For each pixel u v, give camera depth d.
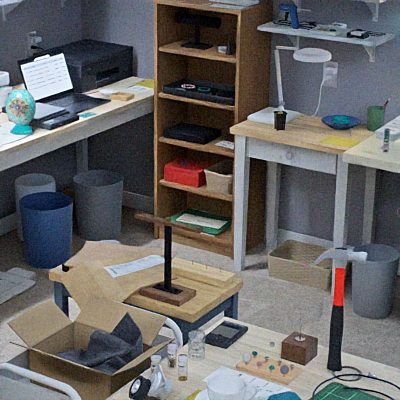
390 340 4.575
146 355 2.785
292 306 4.858
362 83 5.010
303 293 4.984
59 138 4.838
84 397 2.822
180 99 5.231
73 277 3.271
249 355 2.777
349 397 2.661
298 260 5.299
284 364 2.791
